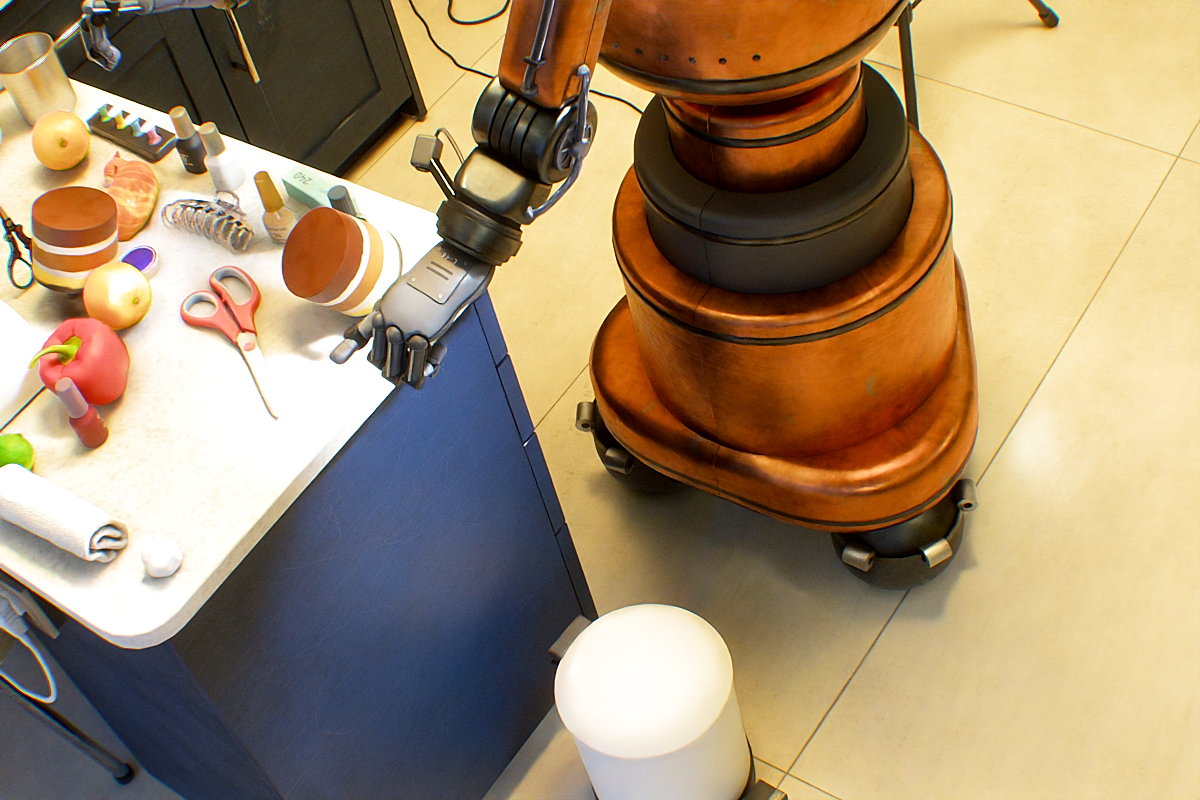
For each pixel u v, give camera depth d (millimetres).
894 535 2056
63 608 1437
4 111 1914
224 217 1674
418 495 1678
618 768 1847
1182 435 2247
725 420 2003
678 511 2322
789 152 1773
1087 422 2291
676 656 1853
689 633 1875
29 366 1511
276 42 2587
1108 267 2462
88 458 1531
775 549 2254
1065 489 2228
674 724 1809
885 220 1854
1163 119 2640
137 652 1560
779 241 1805
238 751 1616
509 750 2025
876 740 2046
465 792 1972
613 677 1848
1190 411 2270
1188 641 2047
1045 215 2551
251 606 1518
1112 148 2618
